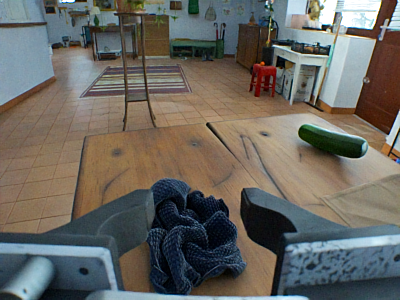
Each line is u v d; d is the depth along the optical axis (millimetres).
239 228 310
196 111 2821
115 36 5843
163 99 3169
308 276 66
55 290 65
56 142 2089
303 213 105
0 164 1745
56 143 2070
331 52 2772
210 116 2706
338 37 2679
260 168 432
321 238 69
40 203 1402
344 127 2595
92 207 331
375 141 2318
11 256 62
